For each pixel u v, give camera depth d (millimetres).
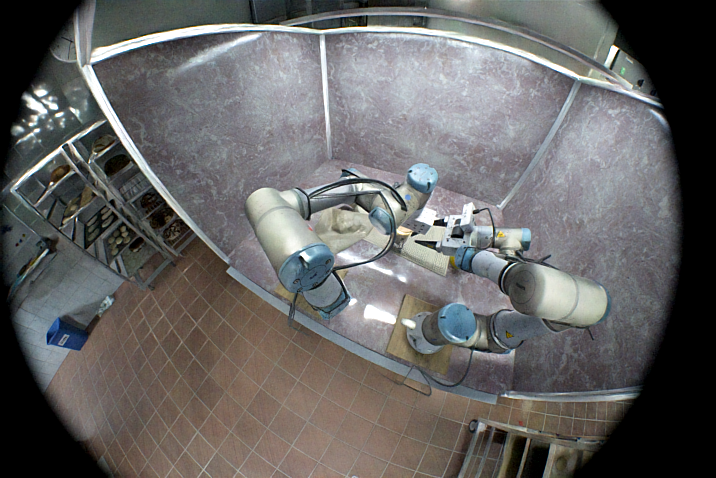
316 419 848
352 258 680
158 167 353
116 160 889
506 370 373
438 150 837
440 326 329
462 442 656
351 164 1148
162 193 373
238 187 633
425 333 396
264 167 719
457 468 538
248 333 1219
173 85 301
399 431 776
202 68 341
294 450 702
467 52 475
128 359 897
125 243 1092
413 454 660
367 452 697
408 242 721
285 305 563
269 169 750
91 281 1034
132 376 813
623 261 159
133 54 183
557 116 429
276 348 1158
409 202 319
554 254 398
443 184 957
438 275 619
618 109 162
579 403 524
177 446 565
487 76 500
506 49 383
